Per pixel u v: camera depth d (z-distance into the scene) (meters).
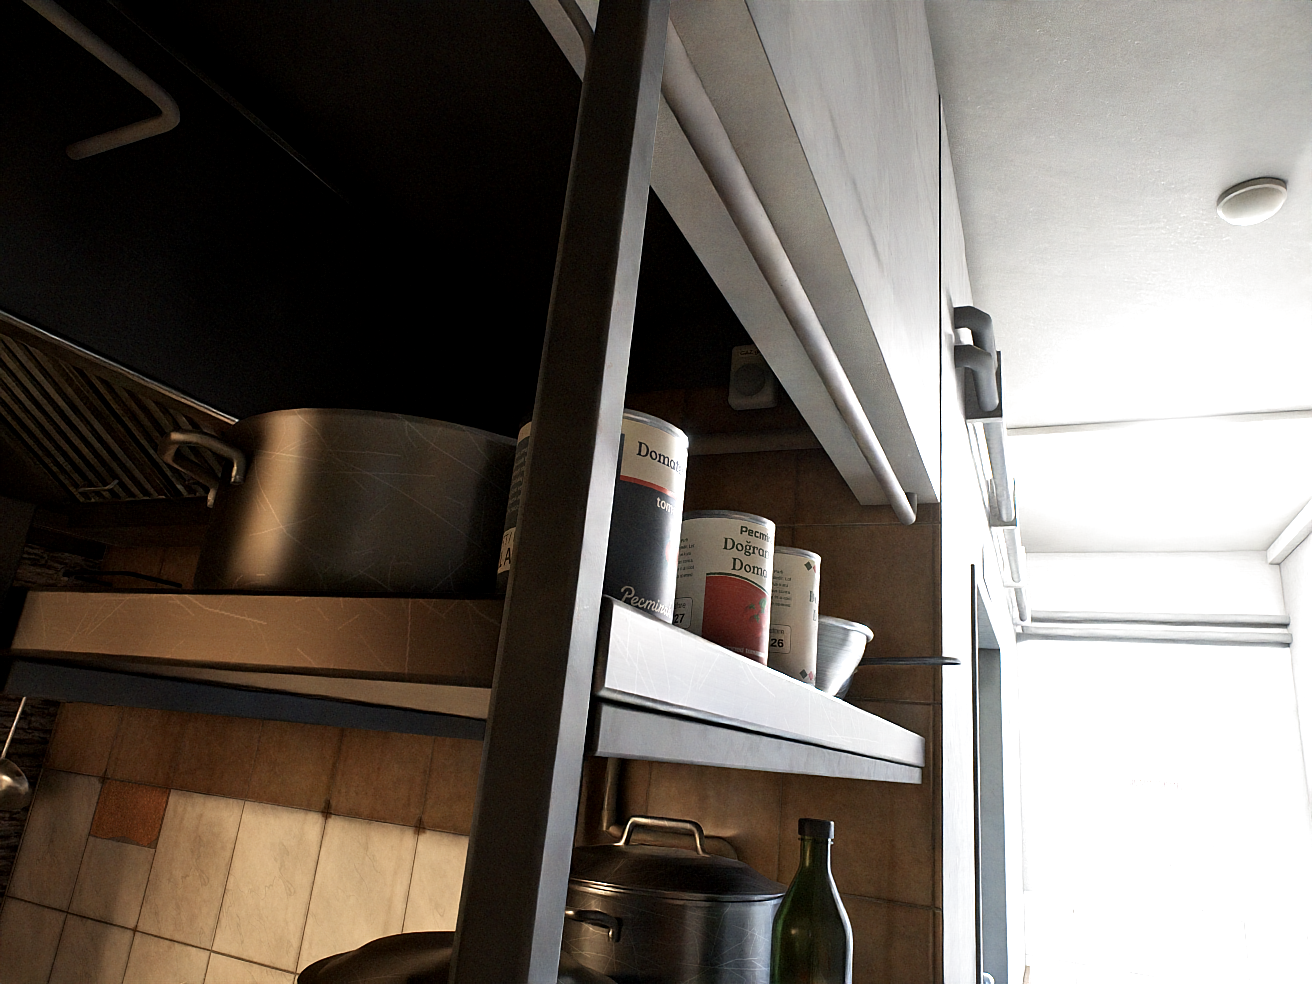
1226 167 1.585
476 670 0.349
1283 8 1.263
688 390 1.505
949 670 1.271
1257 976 3.413
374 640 0.375
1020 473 3.207
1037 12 1.309
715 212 0.647
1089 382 2.454
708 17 0.478
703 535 0.596
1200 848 3.615
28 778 1.868
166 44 1.000
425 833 1.444
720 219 0.655
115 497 1.820
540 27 0.968
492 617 0.354
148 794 1.734
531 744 0.299
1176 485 3.170
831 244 0.672
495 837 0.294
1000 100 1.483
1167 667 3.867
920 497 1.248
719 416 1.463
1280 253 1.811
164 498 1.748
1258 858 3.527
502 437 0.524
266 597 0.411
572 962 0.678
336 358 1.225
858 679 1.233
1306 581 3.427
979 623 2.210
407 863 1.441
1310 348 2.163
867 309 0.770
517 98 1.078
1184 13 1.286
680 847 1.233
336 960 0.666
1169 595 3.952
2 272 0.832
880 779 0.868
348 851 1.496
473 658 0.351
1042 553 4.232
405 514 0.494
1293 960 3.384
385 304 1.322
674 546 0.470
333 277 1.226
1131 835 3.727
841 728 0.696
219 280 1.054
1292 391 2.389
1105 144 1.558
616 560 0.436
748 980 0.867
